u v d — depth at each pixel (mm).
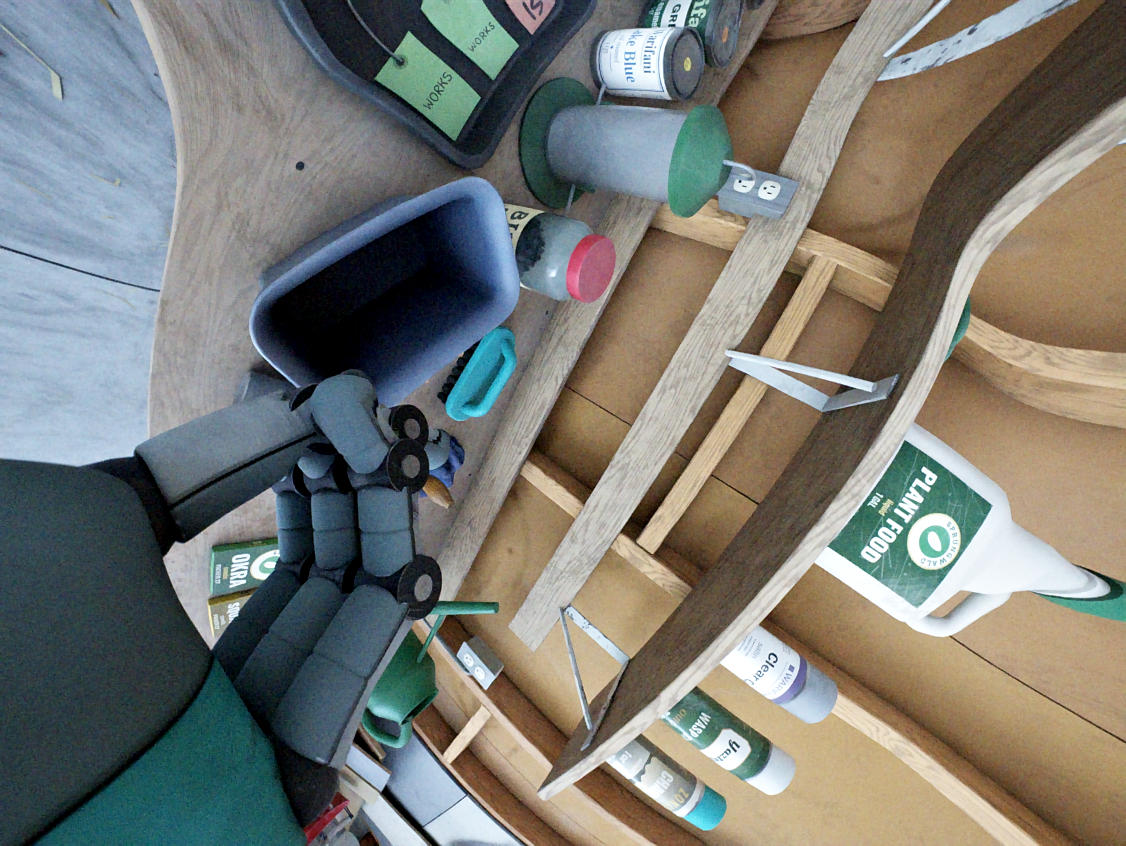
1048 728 295
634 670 450
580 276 309
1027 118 192
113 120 381
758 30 360
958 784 281
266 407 55
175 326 176
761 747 305
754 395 443
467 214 245
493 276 291
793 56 415
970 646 325
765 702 492
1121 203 274
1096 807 291
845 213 426
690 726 330
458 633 836
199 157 131
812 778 426
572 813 691
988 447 328
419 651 525
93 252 411
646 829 526
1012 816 276
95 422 500
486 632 820
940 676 342
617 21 278
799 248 405
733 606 283
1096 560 276
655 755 378
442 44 192
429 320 290
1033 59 302
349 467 67
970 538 199
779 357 426
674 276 577
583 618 572
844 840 388
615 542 549
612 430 643
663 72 280
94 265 417
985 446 331
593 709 494
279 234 214
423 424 99
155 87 388
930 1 279
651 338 602
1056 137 151
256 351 250
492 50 225
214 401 236
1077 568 186
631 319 621
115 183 397
